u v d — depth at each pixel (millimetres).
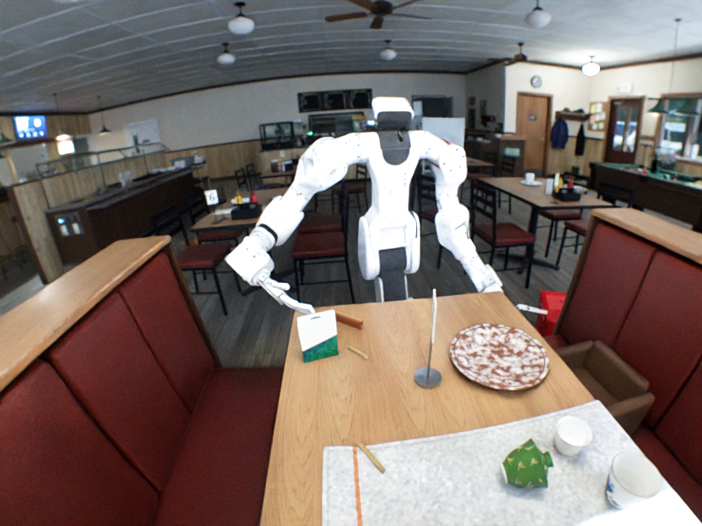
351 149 1013
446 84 8638
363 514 442
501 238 2332
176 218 2422
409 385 721
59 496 413
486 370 733
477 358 777
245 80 8256
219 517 659
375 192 1156
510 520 402
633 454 394
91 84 5096
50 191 3126
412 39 5122
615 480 366
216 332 2195
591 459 469
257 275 855
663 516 345
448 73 8490
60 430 463
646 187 3206
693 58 3802
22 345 440
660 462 652
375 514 441
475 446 544
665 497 369
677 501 357
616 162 6209
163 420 792
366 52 6140
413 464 524
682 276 699
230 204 2631
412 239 1223
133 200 3982
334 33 4632
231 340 2106
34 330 485
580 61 5752
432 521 421
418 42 5342
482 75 7509
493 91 7100
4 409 371
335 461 541
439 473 501
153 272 910
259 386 1117
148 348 814
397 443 571
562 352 924
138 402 712
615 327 944
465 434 573
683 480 588
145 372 773
